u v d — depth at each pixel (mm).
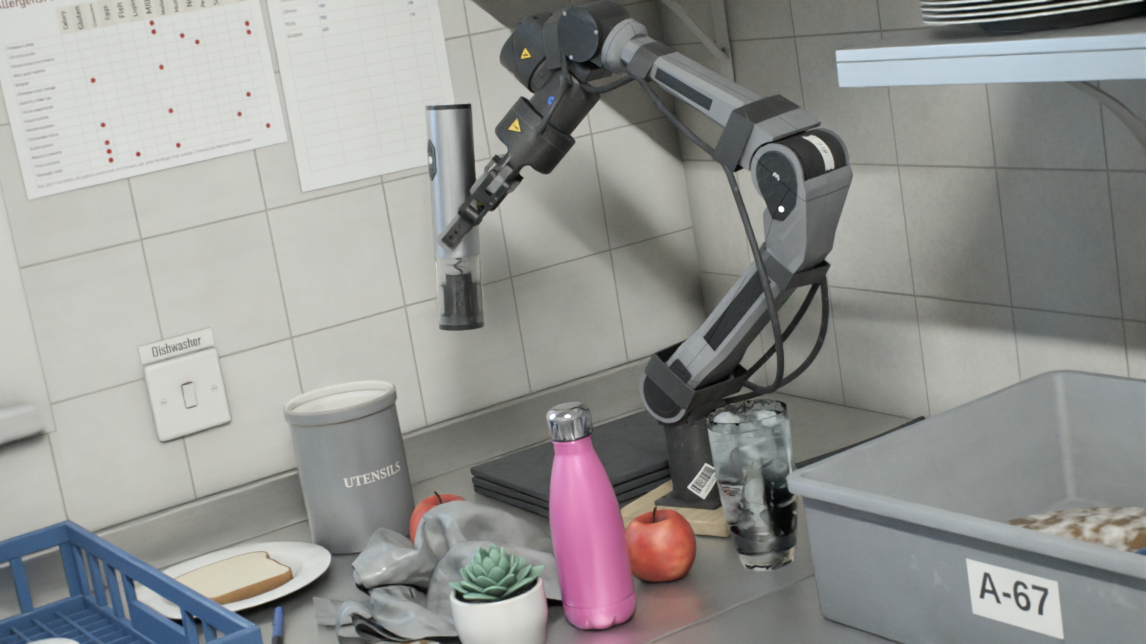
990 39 1456
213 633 1579
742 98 1721
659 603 1661
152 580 1673
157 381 1992
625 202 2320
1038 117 1822
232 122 2022
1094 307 1821
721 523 1802
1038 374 1723
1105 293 1804
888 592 1477
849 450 1586
